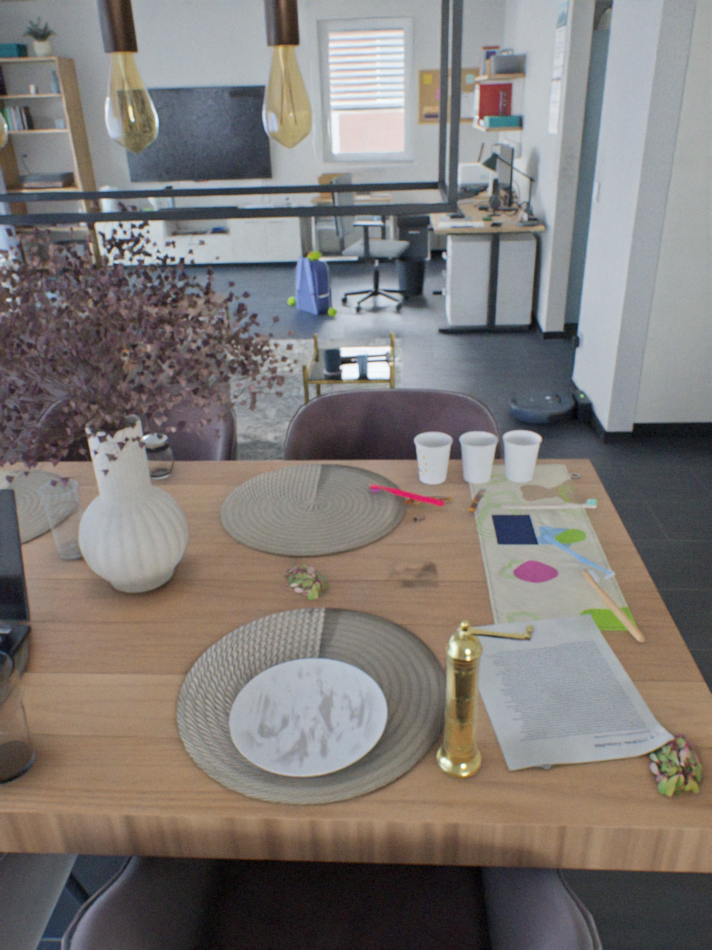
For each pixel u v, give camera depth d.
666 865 0.870
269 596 1.259
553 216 4.705
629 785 0.895
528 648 1.119
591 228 3.775
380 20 6.941
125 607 1.245
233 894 1.089
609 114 3.444
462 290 5.203
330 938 1.027
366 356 3.445
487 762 0.933
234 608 1.233
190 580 1.309
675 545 2.737
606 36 4.265
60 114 7.368
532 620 1.178
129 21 0.889
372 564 1.335
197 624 1.198
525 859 0.879
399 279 6.217
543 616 1.186
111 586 1.301
